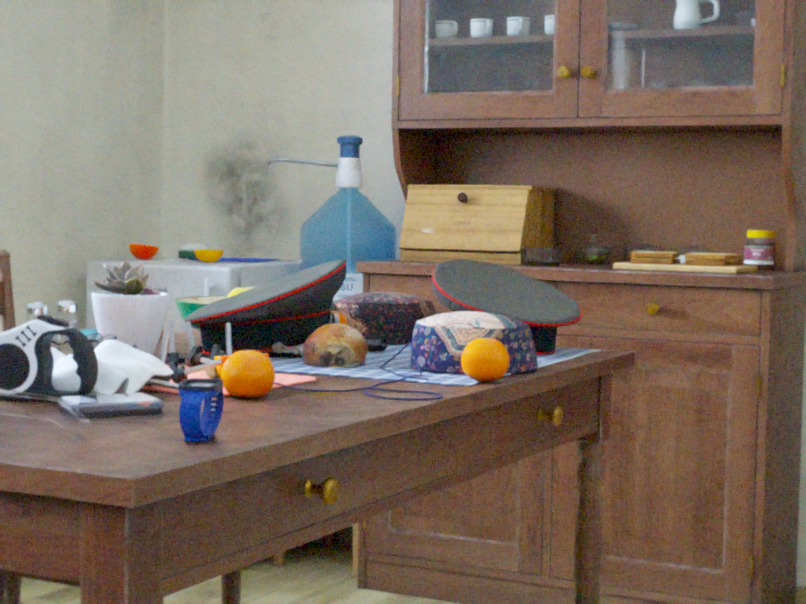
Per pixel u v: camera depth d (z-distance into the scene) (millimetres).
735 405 3299
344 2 4184
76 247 4149
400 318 2574
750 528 3296
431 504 3668
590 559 2525
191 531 1417
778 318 3333
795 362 3525
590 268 3492
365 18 4155
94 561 1334
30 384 1749
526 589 3563
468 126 3731
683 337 3349
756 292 3266
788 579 3563
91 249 4209
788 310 3427
